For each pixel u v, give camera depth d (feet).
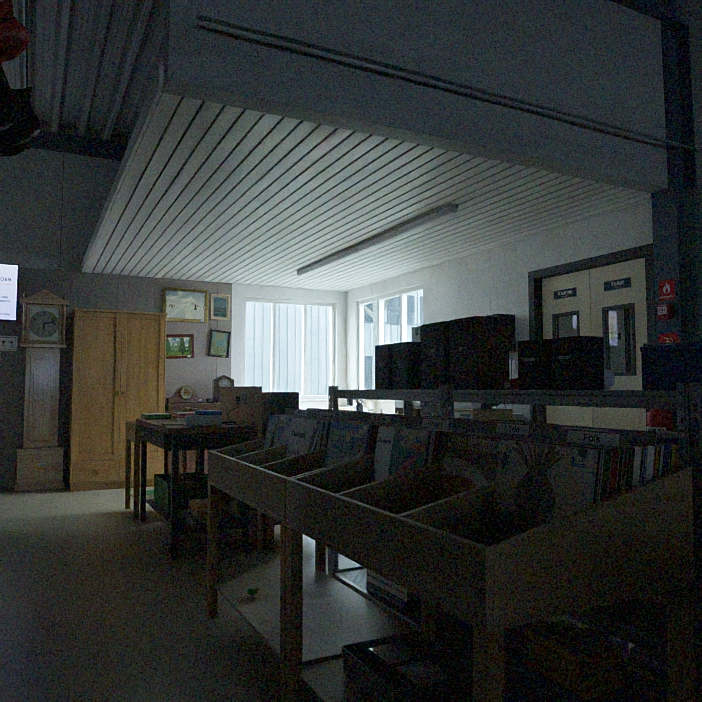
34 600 10.645
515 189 14.097
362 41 10.475
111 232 17.997
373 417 8.267
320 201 15.041
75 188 24.421
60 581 11.718
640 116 13.529
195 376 25.879
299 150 11.795
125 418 22.785
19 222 23.466
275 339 27.708
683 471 4.831
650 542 4.621
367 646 7.001
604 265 16.236
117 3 16.600
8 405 22.758
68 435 23.603
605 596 4.385
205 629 9.432
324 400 28.361
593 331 16.457
